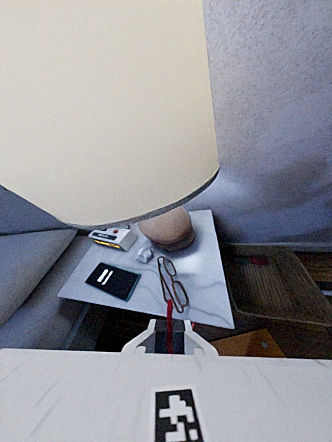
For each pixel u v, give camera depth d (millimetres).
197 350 69
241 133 225
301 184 312
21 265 386
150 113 54
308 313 498
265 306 577
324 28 131
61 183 65
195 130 73
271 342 491
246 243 708
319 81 163
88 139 52
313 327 499
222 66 159
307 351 461
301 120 200
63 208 83
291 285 586
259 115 200
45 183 65
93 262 364
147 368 52
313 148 236
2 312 313
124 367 52
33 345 324
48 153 53
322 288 577
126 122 52
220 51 150
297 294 554
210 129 86
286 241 640
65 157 55
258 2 122
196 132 74
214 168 109
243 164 279
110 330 663
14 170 60
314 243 619
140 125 55
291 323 522
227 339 526
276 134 221
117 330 655
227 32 138
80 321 418
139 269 309
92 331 450
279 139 227
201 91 67
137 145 59
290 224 488
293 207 395
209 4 125
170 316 94
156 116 56
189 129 69
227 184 335
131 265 324
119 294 267
